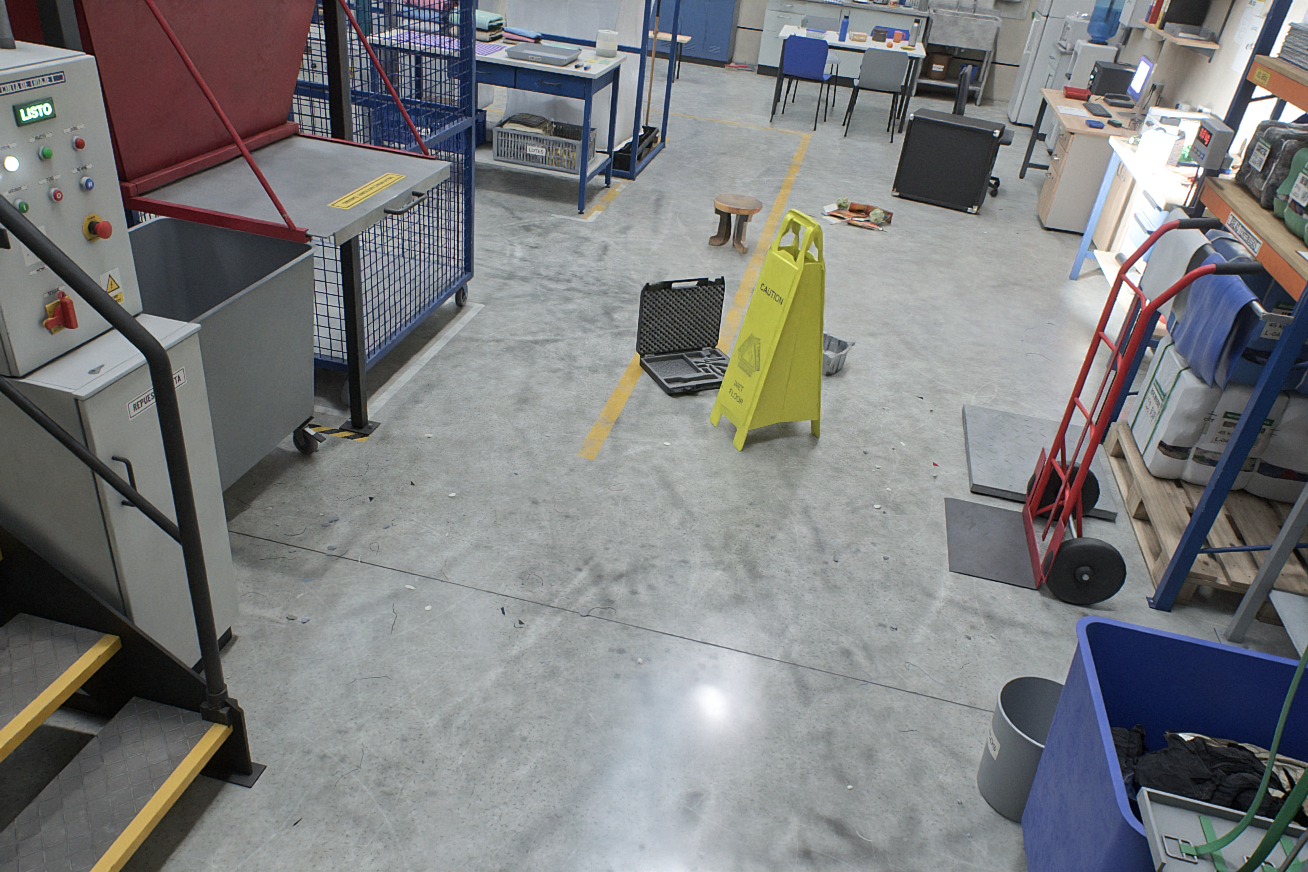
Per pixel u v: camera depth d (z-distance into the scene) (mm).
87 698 2525
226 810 2347
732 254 6102
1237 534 3802
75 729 2506
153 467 2272
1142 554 3681
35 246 1768
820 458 4057
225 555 2648
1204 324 3190
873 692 2911
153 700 2368
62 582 2229
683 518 3581
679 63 10760
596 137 6651
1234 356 3079
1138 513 3852
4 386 1969
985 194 7610
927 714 2857
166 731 2292
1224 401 3701
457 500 3531
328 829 2330
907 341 5206
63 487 2148
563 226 6224
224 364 2985
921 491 3916
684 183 7347
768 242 6373
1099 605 3394
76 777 2164
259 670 2736
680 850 2378
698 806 2493
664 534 3483
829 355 4662
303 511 3381
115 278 2225
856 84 9176
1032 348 5297
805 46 9030
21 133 1904
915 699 2904
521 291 5247
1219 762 1894
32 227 1771
